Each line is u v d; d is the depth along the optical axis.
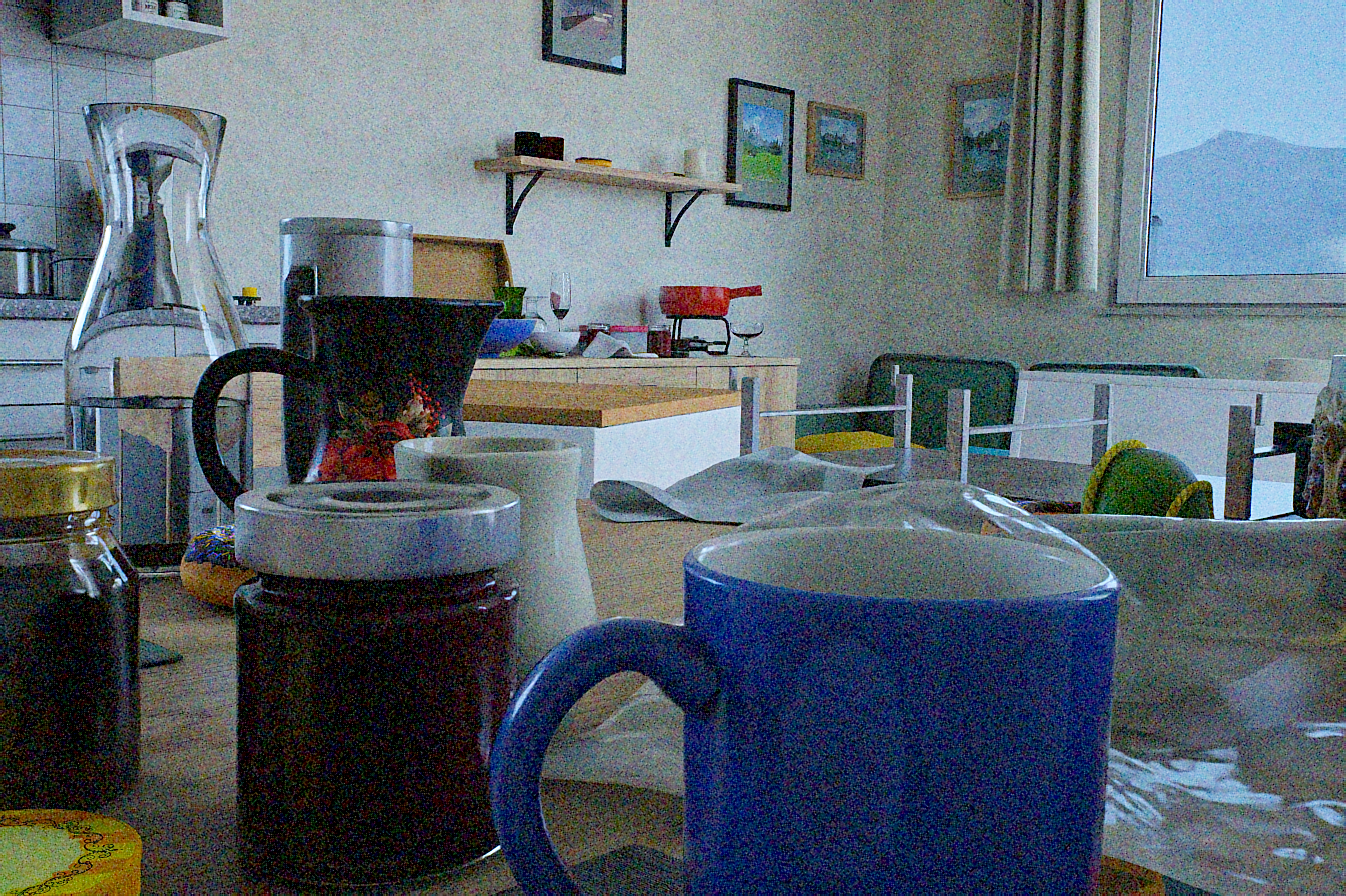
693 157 4.012
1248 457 0.834
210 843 0.359
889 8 4.821
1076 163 4.275
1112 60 4.244
